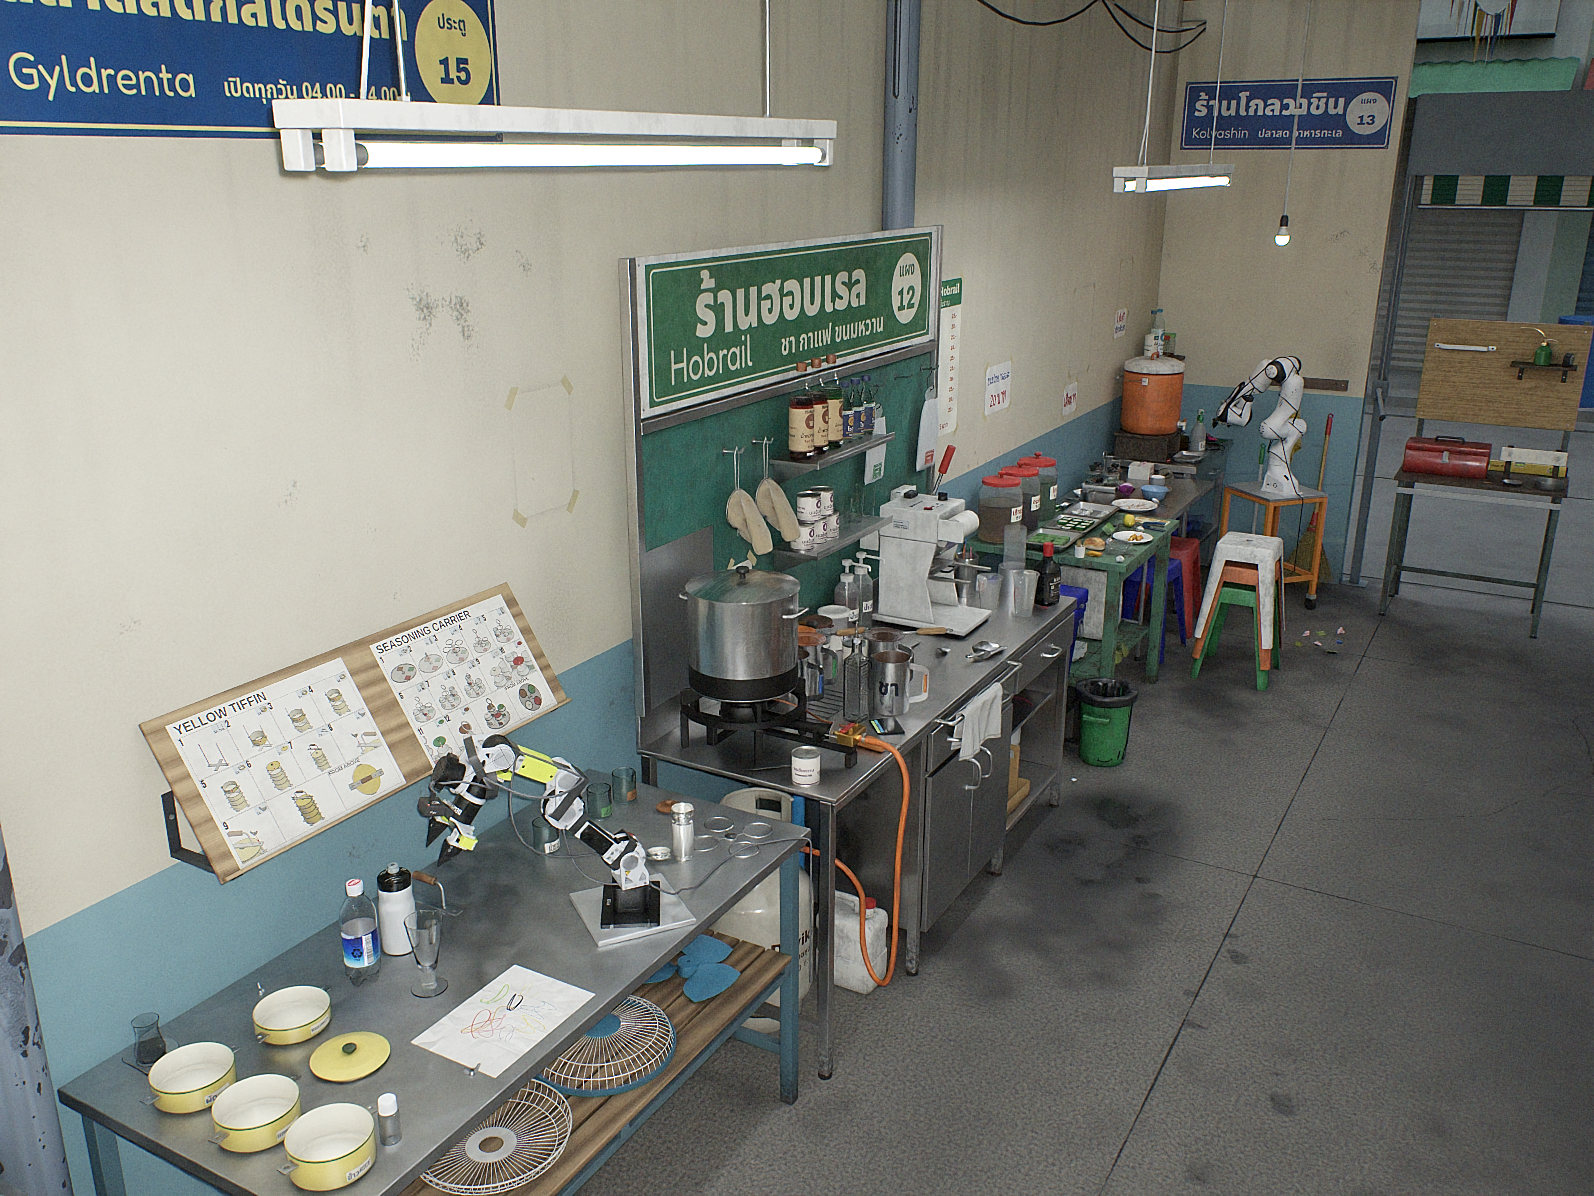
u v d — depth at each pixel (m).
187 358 2.470
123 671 2.457
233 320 2.541
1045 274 6.307
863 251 4.376
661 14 3.513
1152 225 7.699
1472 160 7.047
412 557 3.040
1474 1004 4.047
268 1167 2.262
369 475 2.891
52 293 2.235
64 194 2.227
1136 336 7.775
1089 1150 3.448
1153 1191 3.314
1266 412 7.911
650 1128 3.522
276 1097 2.415
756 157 2.362
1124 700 5.469
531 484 3.355
